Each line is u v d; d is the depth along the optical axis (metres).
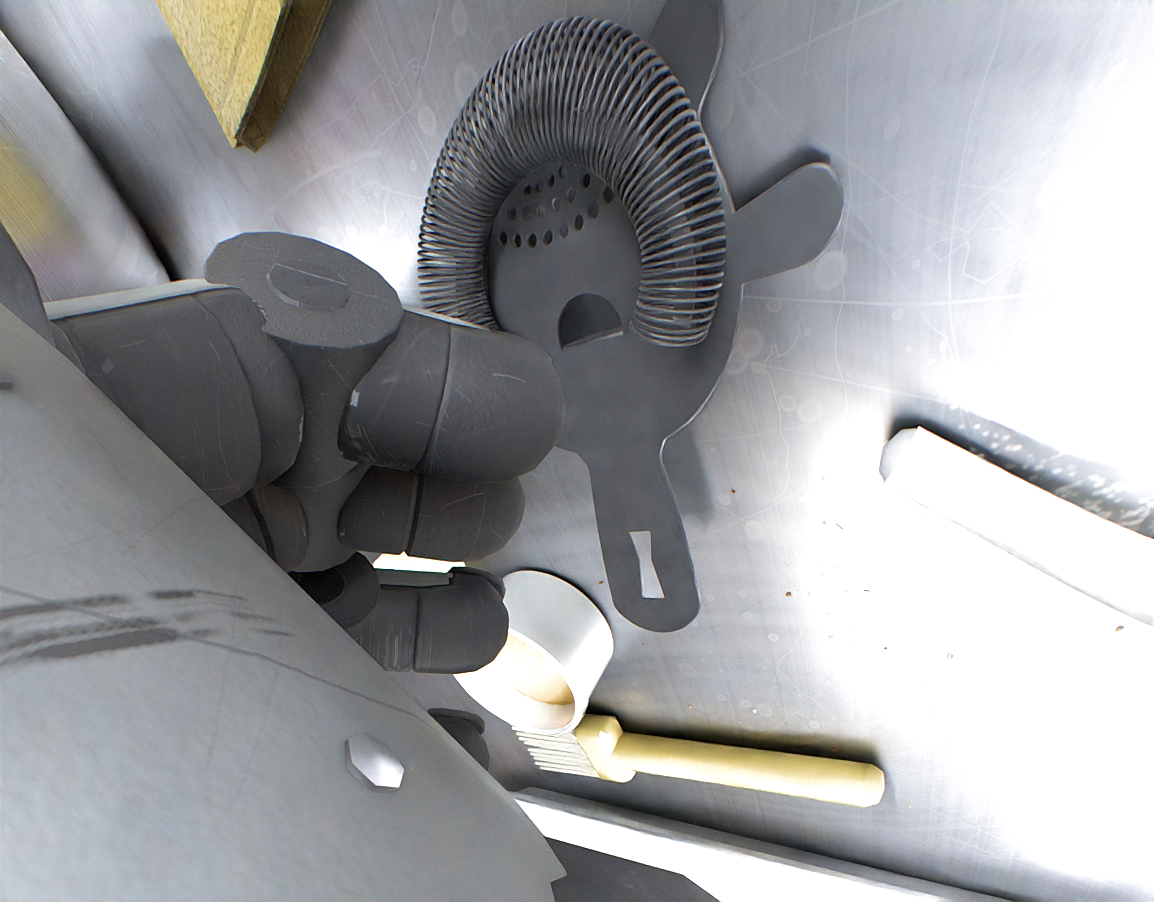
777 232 0.114
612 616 0.267
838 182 0.105
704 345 0.139
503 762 0.451
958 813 0.238
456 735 0.146
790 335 0.137
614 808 0.402
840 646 0.210
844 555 0.181
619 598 0.211
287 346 0.064
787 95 0.105
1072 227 0.101
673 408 0.155
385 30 0.129
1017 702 0.182
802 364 0.141
